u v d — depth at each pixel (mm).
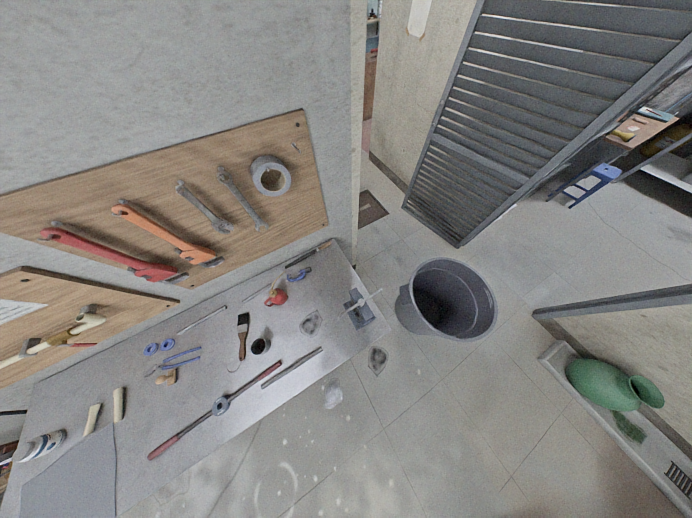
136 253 552
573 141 930
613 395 1136
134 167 399
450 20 1193
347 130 612
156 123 376
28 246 424
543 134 999
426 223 2137
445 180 1627
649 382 1083
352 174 788
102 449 670
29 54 261
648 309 1004
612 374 1178
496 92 1049
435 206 1897
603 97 832
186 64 338
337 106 535
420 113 1698
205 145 433
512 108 1031
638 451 1178
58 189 367
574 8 733
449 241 2020
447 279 1381
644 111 1885
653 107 1964
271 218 723
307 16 368
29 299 495
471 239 1883
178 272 629
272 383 758
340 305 913
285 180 555
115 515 590
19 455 610
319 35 398
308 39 395
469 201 1567
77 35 268
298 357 803
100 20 268
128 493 614
